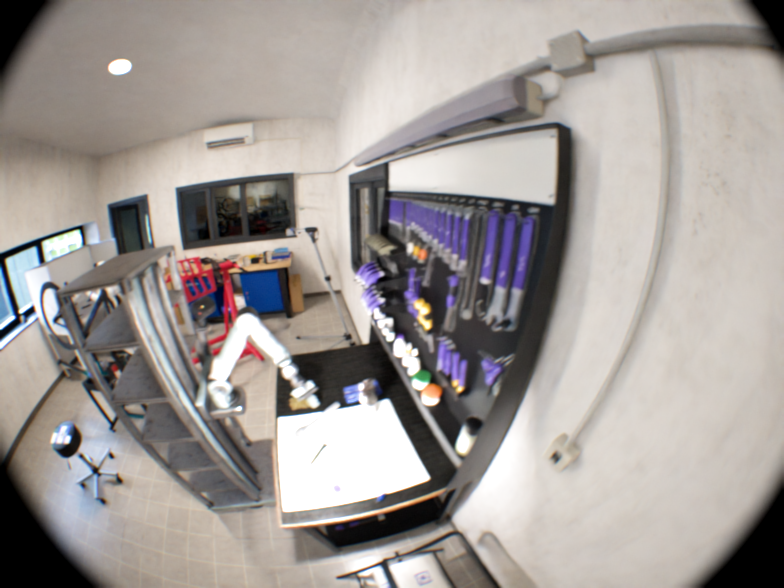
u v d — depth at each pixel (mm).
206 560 426
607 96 271
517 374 500
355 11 1202
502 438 639
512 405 549
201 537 571
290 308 3507
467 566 665
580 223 399
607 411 329
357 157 1674
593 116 314
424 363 1002
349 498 597
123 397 496
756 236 83
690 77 111
